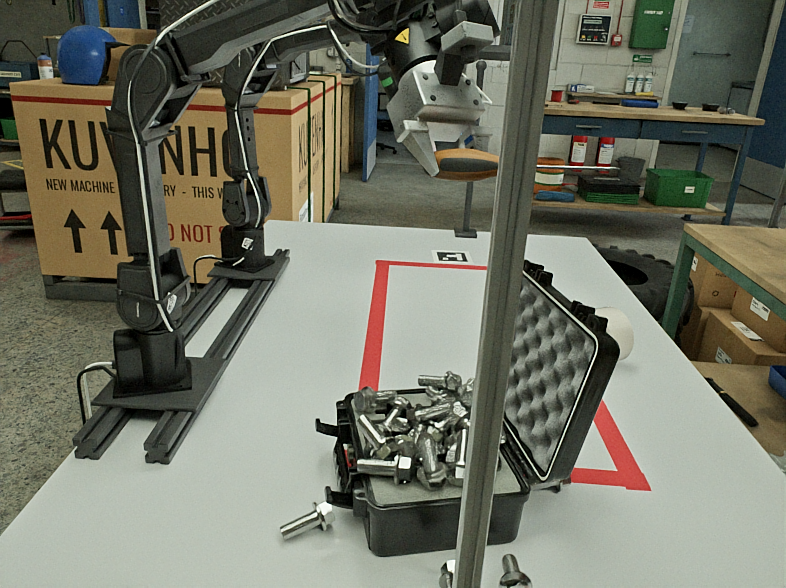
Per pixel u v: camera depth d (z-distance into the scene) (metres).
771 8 8.639
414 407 0.736
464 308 1.244
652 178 4.679
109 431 0.782
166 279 0.821
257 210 1.254
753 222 5.180
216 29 0.667
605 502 0.731
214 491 0.718
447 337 1.119
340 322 1.157
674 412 0.920
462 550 0.475
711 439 0.860
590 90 6.298
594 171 6.723
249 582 0.602
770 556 0.664
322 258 1.485
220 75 2.919
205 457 0.774
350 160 6.717
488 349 0.412
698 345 2.381
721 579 0.632
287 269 1.405
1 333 2.744
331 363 1.011
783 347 1.967
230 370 0.975
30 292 3.173
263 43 1.103
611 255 2.446
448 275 1.416
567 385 0.638
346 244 1.594
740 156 4.335
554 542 0.668
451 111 0.618
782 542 0.684
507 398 0.745
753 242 1.426
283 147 2.786
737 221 5.187
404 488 0.639
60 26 6.471
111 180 2.867
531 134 0.360
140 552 0.630
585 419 0.614
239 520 0.677
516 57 0.345
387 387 0.949
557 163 4.649
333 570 0.620
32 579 0.594
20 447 2.017
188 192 2.876
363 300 1.259
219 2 2.804
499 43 6.396
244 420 0.852
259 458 0.777
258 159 2.811
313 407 0.889
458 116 0.631
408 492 0.633
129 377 0.834
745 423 1.422
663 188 4.552
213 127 2.765
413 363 1.023
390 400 0.778
